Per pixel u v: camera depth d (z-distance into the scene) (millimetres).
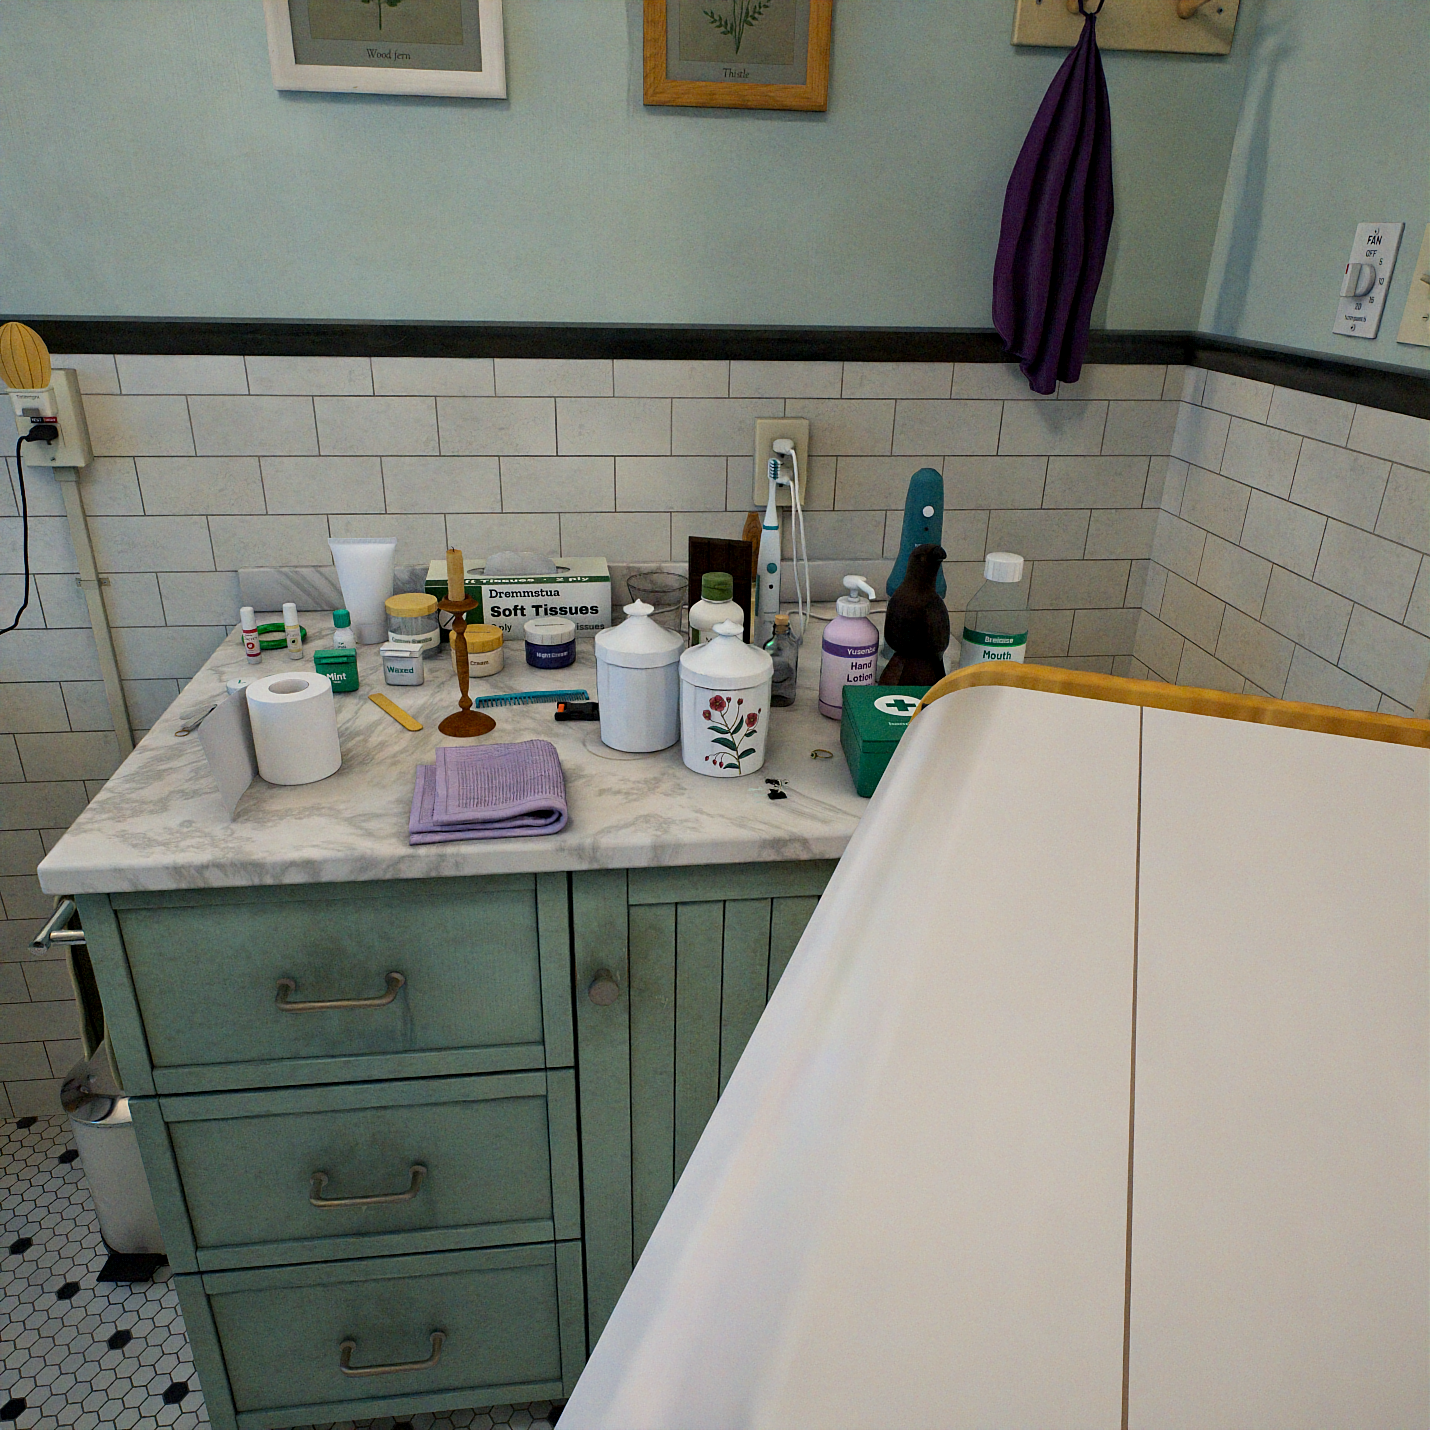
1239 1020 370
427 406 1405
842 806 1011
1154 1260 283
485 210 1332
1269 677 1347
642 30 1276
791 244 1391
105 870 895
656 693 1077
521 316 1386
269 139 1274
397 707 1187
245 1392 1205
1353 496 1192
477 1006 1033
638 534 1508
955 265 1426
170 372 1351
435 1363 1172
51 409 1299
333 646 1358
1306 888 447
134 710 1521
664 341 1396
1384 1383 253
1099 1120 327
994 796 514
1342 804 514
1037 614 1633
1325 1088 341
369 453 1420
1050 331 1397
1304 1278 279
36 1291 1491
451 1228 1141
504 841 940
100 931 945
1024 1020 368
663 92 1286
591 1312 1215
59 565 1429
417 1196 1120
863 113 1340
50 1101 1770
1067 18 1310
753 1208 300
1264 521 1348
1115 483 1564
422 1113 1077
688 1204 320
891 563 1550
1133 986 386
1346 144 1204
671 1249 303
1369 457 1166
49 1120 1772
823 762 1093
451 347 1376
